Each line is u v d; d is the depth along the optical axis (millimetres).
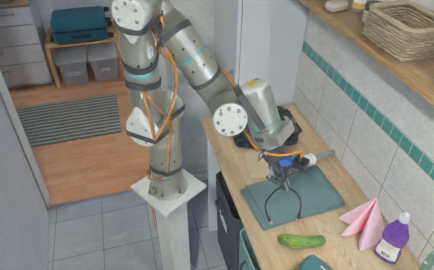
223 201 1979
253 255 1948
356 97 1472
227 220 1966
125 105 3604
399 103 1257
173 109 1292
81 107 3566
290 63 1867
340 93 1576
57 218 2551
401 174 1294
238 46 1732
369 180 1480
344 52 1515
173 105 1296
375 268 1258
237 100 1106
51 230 2474
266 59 1814
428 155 1170
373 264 1269
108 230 2473
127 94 3755
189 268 1923
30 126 3335
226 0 1765
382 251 1258
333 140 1694
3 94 2054
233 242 1956
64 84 3899
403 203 1308
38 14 3710
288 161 1136
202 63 1097
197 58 1089
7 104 2094
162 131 1252
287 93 1978
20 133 2245
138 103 1172
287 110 1903
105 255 2328
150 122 1180
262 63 1822
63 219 2544
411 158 1234
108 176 2859
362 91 1442
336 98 1612
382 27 1027
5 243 1650
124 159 3008
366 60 1388
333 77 1608
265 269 1254
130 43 1048
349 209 1453
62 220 2537
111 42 4072
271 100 1068
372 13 1056
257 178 1581
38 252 2137
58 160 2999
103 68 3866
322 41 1663
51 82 3902
